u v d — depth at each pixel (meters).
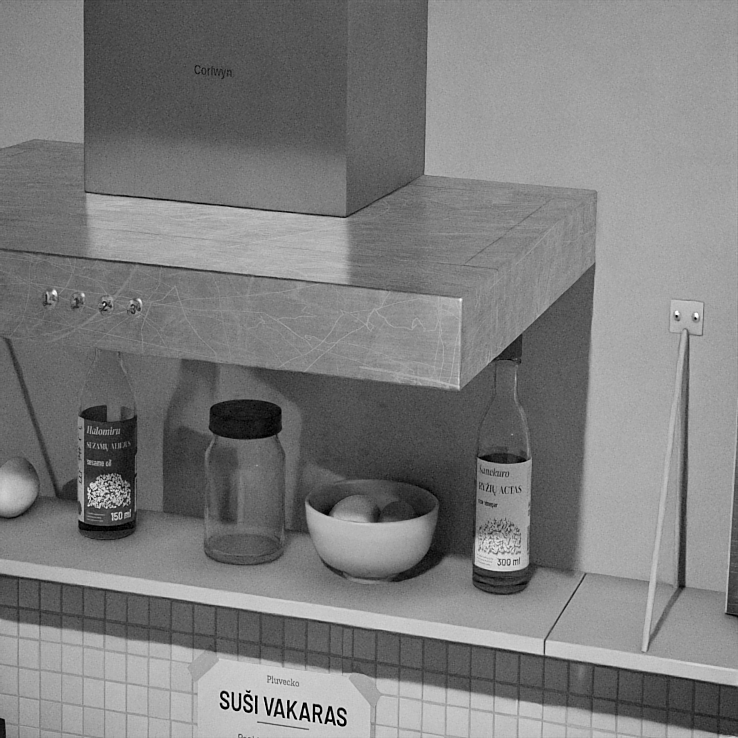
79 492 2.058
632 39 1.944
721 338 1.956
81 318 1.605
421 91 1.990
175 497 2.136
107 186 1.849
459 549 2.056
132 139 1.836
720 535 1.979
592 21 1.953
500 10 1.976
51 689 2.195
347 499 1.995
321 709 2.108
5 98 2.134
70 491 2.169
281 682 2.117
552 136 1.977
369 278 1.565
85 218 1.744
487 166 1.999
